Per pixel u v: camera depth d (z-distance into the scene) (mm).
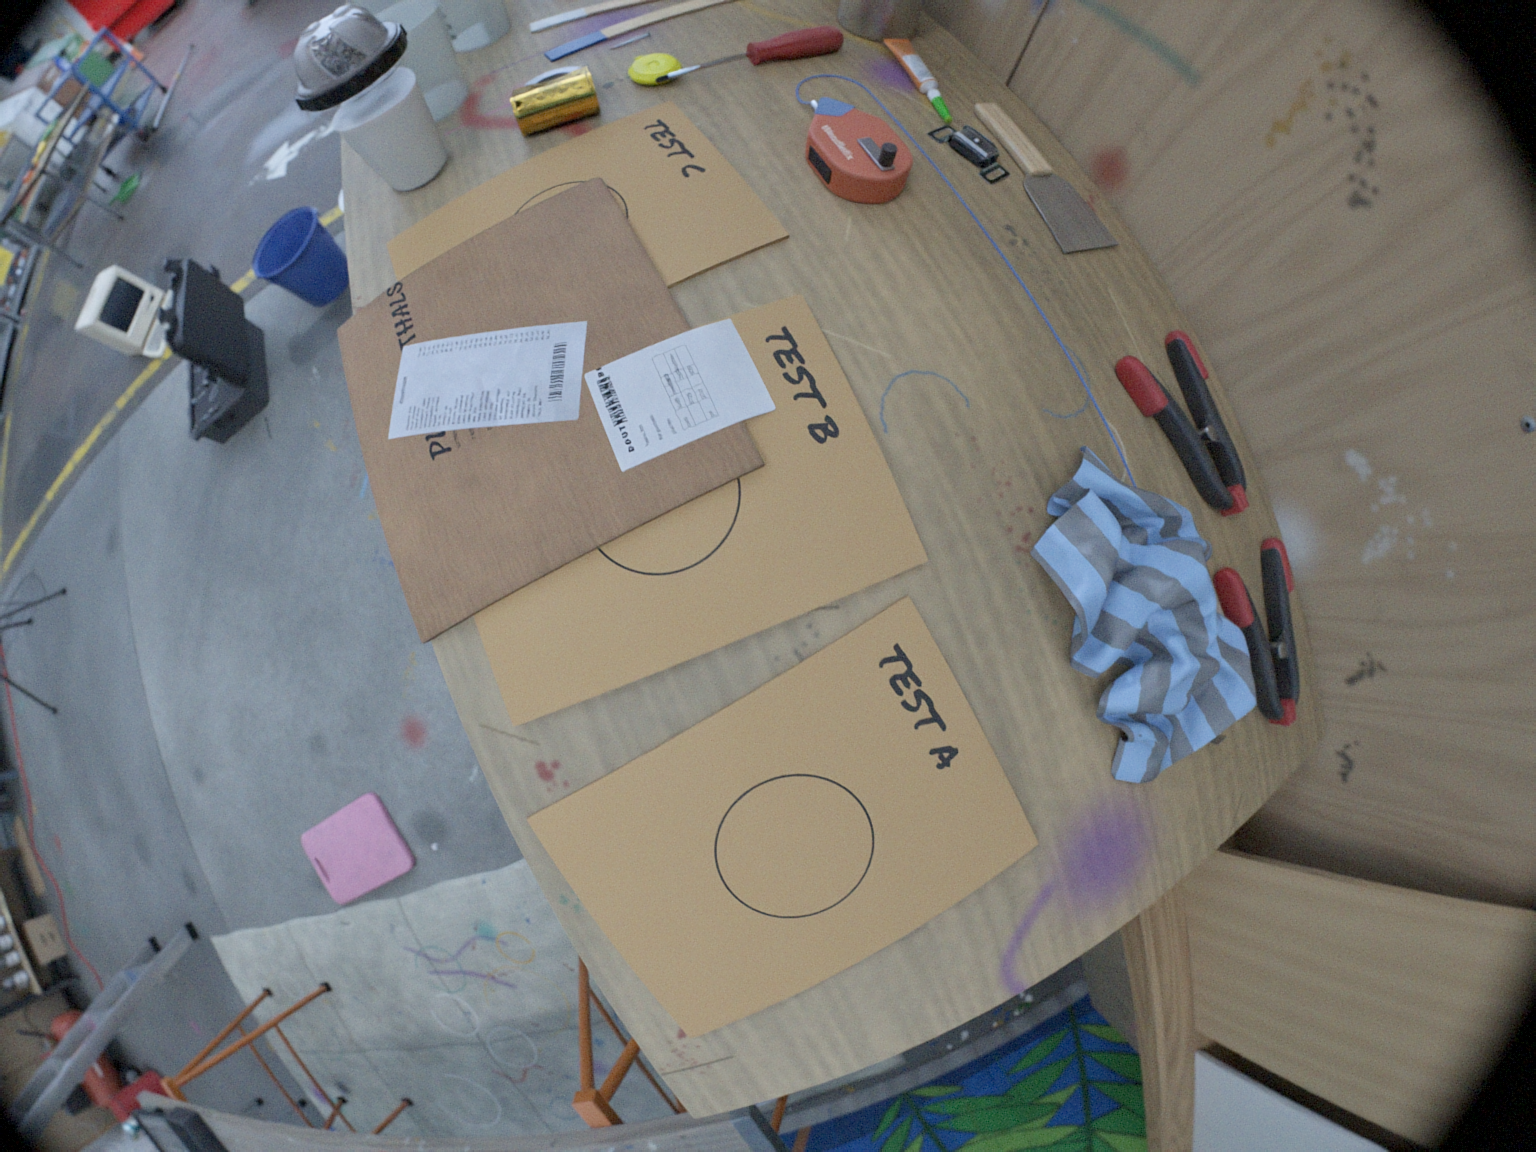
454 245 320
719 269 320
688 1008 278
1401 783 208
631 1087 1092
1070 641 300
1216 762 291
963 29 339
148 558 1219
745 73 339
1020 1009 1105
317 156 1352
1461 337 104
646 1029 280
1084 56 255
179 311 827
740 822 288
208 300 942
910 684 294
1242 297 263
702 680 299
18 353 1353
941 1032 278
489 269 313
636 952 281
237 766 1165
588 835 288
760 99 335
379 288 322
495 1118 1071
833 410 307
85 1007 1011
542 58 344
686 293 318
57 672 1182
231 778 1161
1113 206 335
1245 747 292
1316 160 144
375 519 1222
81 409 1284
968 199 326
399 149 279
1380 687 231
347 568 1212
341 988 1107
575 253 313
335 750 1173
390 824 1137
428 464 302
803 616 302
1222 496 287
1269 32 112
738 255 318
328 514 1224
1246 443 311
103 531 1231
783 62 341
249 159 1373
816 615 302
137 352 1268
